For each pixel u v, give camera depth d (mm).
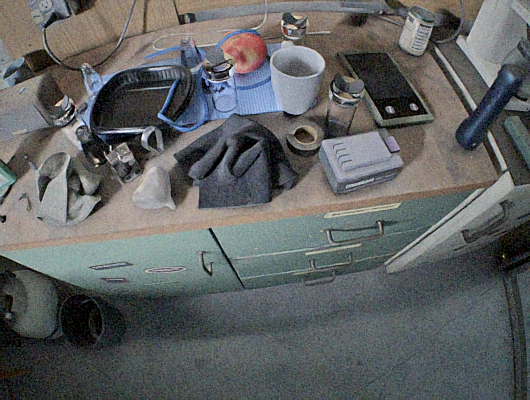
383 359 1134
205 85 544
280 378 1126
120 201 466
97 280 794
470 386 1022
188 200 463
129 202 465
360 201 461
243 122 496
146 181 424
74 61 639
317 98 538
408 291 1249
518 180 463
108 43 657
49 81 489
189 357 1167
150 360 1158
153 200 421
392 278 1278
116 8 564
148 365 1148
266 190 441
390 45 612
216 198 458
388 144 433
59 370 1106
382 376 1102
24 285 926
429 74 573
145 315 1241
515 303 1163
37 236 444
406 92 529
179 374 1135
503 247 1276
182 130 486
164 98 545
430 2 620
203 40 623
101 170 491
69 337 993
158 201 426
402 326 1187
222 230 525
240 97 538
